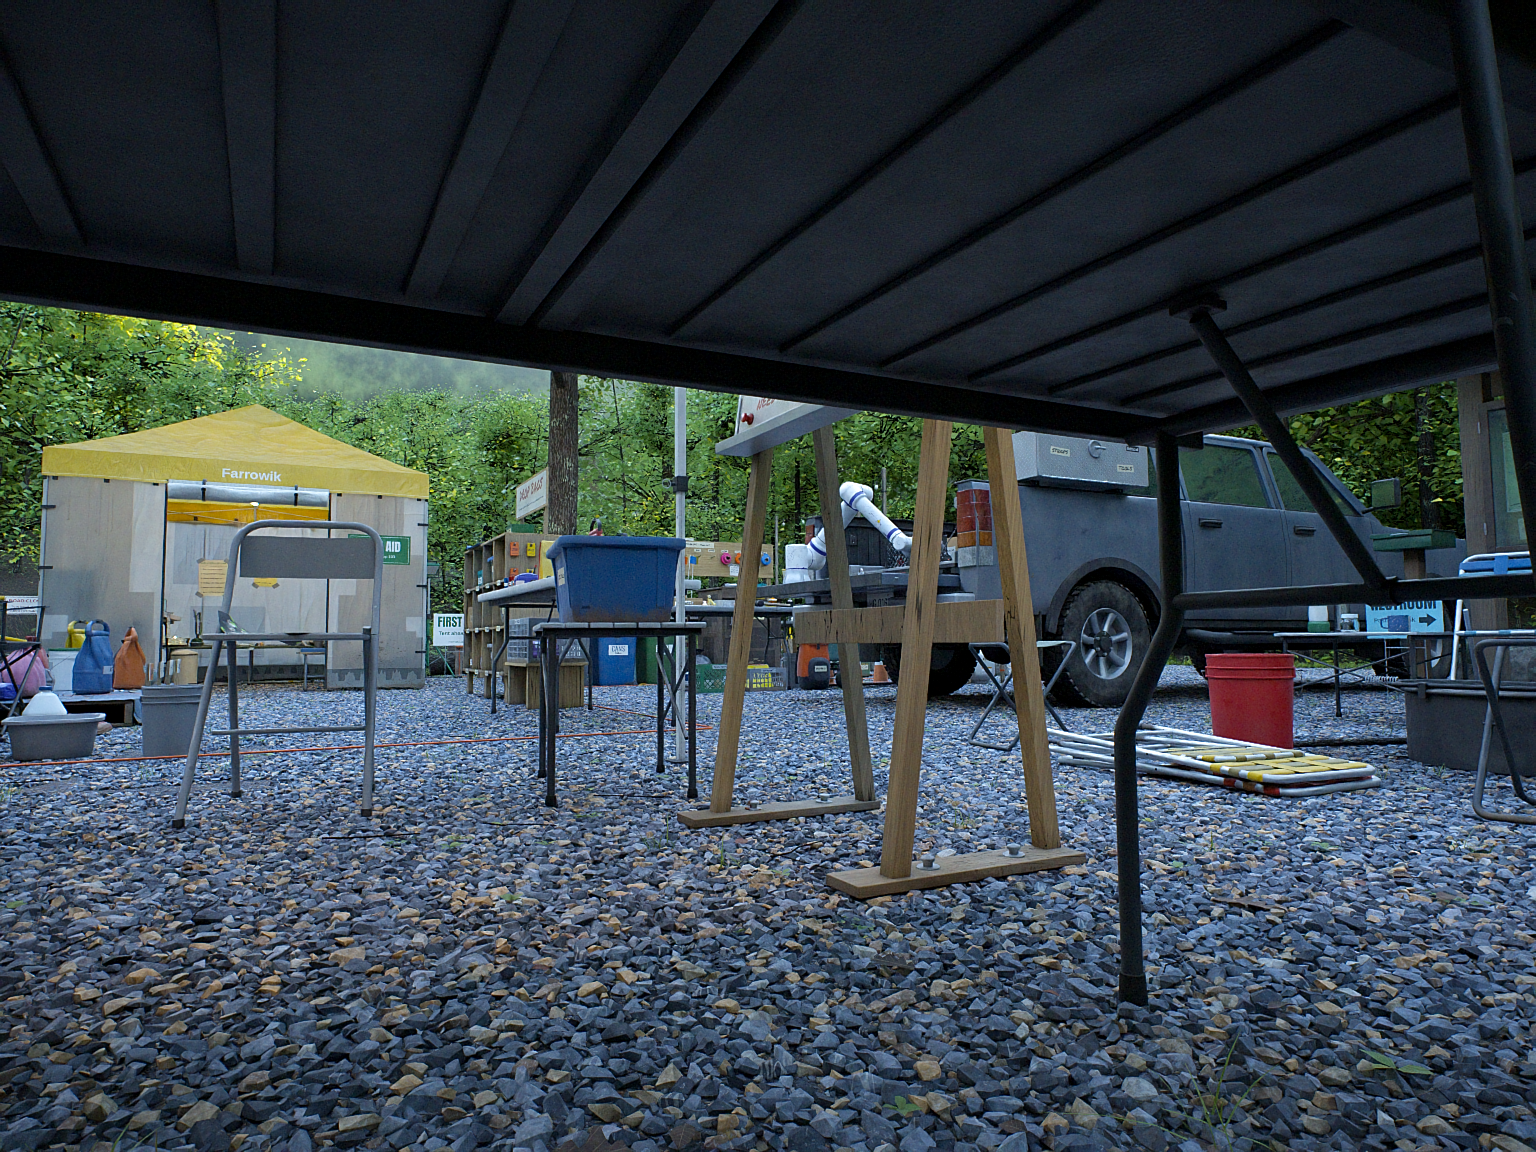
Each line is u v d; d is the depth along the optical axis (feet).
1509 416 0.715
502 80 1.523
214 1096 2.944
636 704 21.808
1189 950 4.317
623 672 31.624
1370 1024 3.482
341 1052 3.238
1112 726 15.344
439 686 31.789
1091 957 4.164
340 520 29.239
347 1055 3.262
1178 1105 2.868
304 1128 2.793
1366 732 13.948
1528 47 1.313
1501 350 0.715
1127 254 2.245
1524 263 0.707
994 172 1.887
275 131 1.716
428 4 1.380
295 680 36.122
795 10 1.345
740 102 1.567
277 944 4.445
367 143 1.760
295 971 4.117
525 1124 2.727
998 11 1.405
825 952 4.277
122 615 26.465
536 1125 2.708
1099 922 4.762
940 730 14.985
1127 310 2.683
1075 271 2.397
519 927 4.680
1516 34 1.299
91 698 16.917
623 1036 3.369
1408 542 19.895
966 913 4.887
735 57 1.495
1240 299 2.603
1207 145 1.790
